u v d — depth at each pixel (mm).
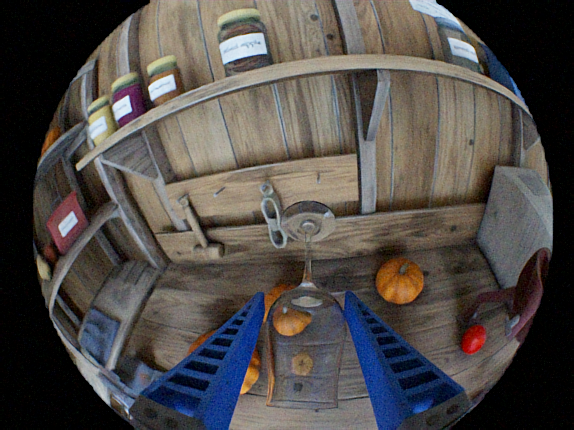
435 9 202
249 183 520
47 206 417
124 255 905
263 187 462
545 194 220
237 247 656
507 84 165
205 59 401
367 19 309
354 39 309
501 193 375
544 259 103
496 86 164
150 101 465
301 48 380
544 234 172
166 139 538
